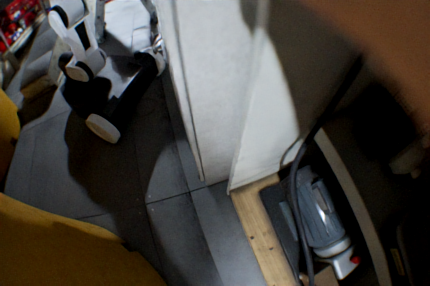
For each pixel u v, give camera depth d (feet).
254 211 2.054
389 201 0.949
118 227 2.131
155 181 2.553
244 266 1.935
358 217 0.942
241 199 2.136
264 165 1.779
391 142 0.967
